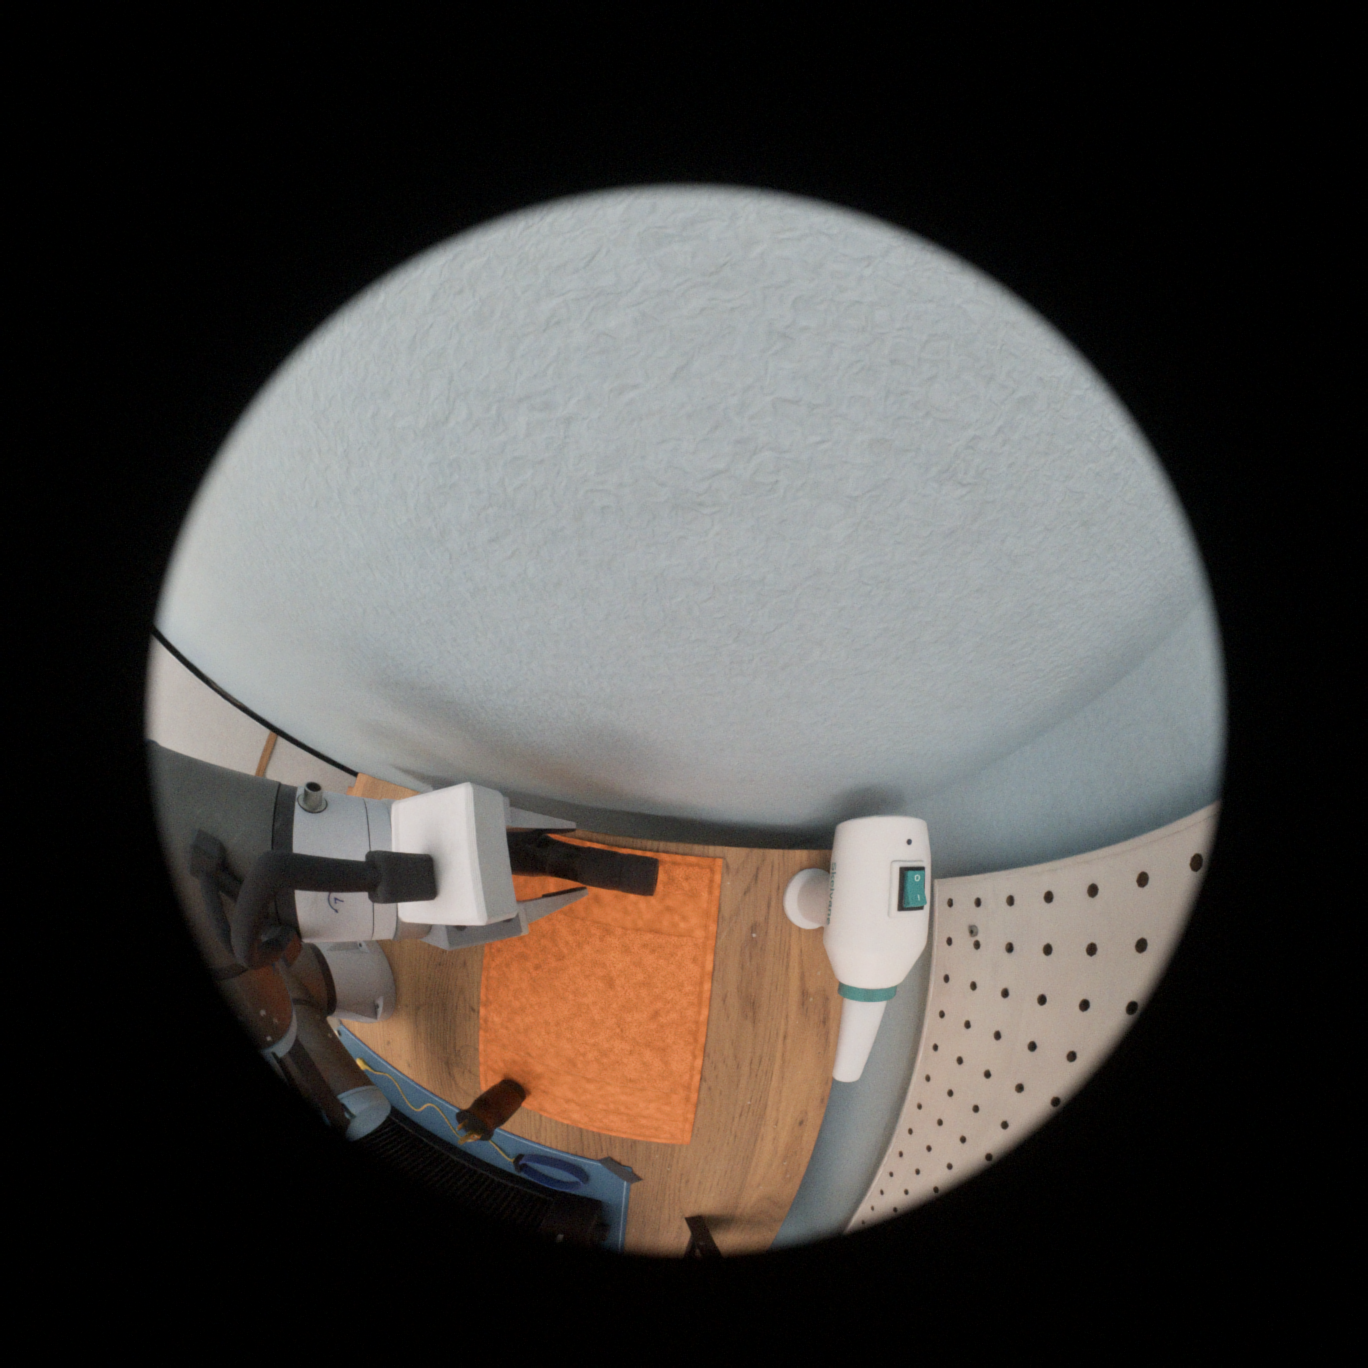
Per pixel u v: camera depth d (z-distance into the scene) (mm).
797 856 281
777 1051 189
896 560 56
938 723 113
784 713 121
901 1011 160
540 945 240
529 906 147
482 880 61
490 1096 123
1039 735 108
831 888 158
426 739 212
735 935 249
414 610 81
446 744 215
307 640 94
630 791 260
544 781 271
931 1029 104
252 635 84
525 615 84
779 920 253
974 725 110
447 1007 197
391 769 427
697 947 242
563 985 222
